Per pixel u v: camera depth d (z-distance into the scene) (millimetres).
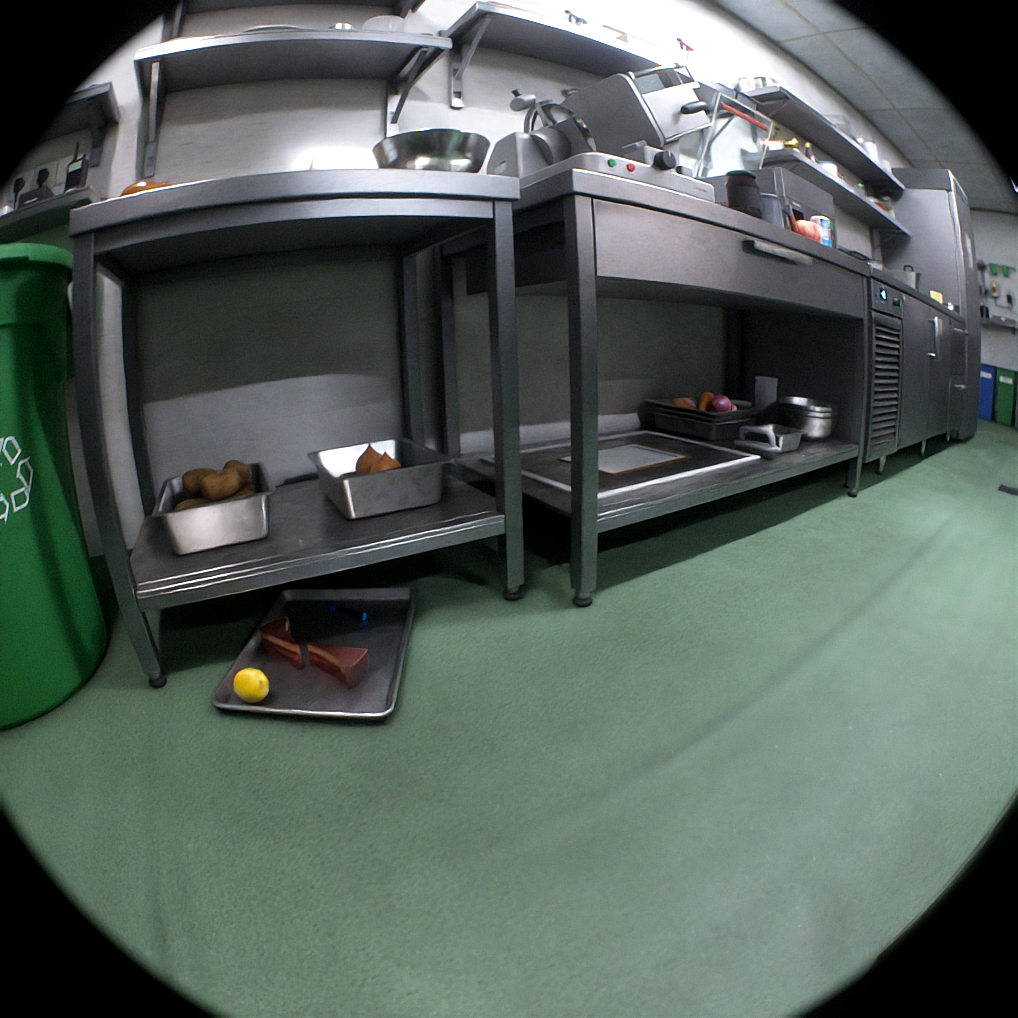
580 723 794
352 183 791
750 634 992
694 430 1802
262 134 1124
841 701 747
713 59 1791
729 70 1854
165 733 714
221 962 337
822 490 1859
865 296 1540
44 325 672
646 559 1371
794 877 445
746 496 1826
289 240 1112
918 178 2374
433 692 885
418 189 851
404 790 661
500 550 1176
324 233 1103
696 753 700
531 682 907
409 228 1175
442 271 1456
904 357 1810
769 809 566
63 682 726
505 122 1460
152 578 841
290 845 542
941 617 917
